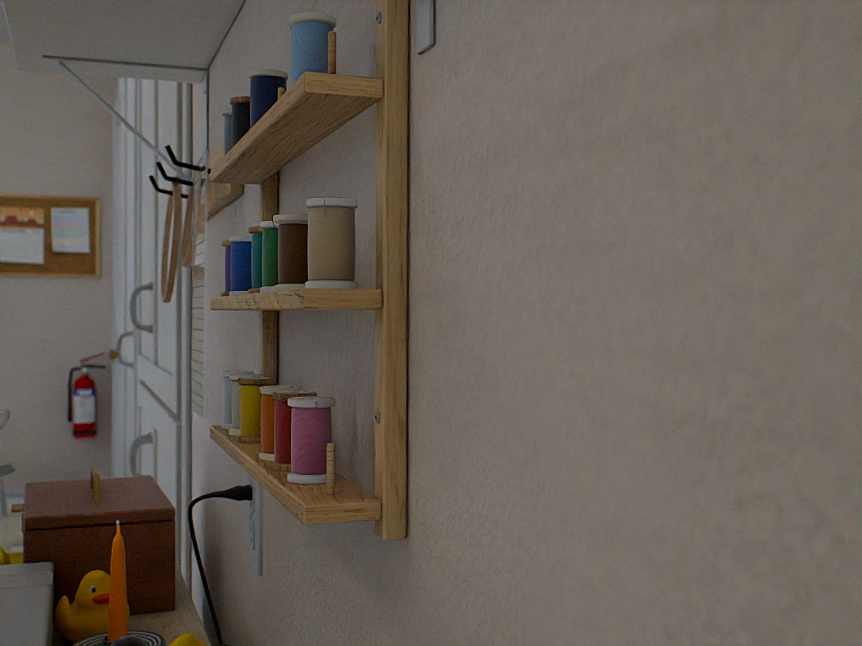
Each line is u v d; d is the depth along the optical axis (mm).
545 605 414
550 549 409
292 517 896
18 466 4930
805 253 267
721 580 301
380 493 581
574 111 390
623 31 355
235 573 1215
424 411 557
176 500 1728
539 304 419
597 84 373
